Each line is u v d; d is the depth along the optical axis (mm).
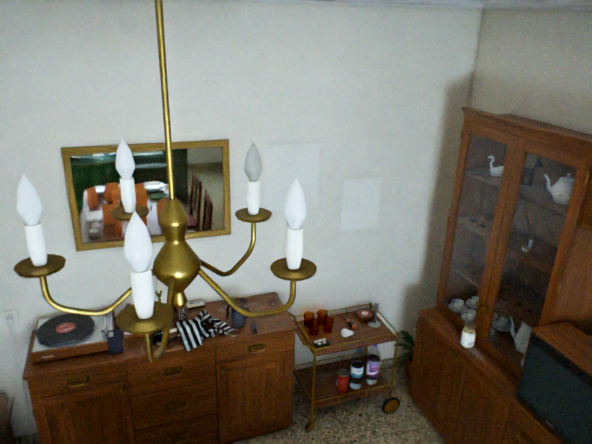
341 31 2960
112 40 2585
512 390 2714
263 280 3415
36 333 2798
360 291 3727
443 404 3277
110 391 2826
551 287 2501
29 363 2708
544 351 2412
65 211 2820
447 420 3253
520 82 2982
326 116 3126
